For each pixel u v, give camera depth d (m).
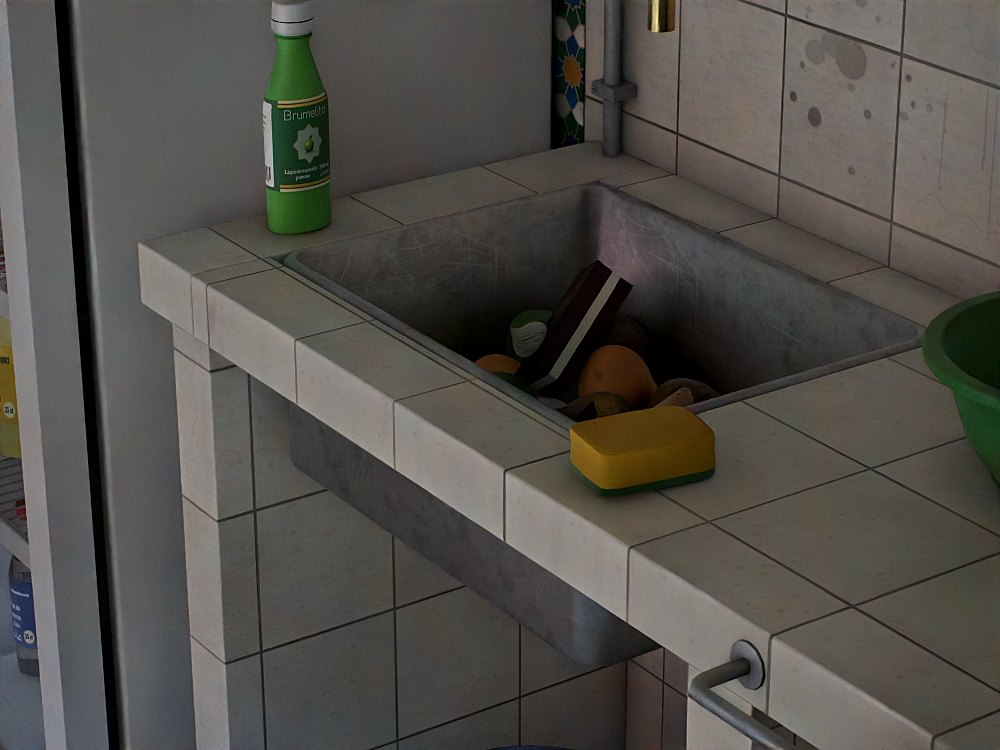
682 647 1.741
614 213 2.439
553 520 1.841
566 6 2.573
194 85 2.360
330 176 2.478
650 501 1.834
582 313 2.342
